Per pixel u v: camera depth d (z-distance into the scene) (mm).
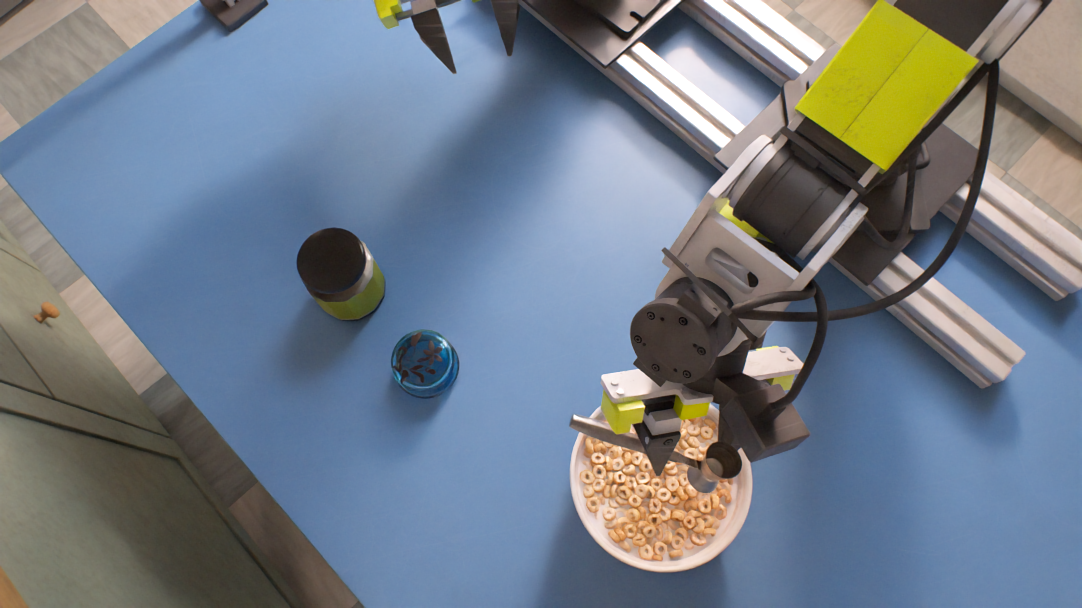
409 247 840
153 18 1872
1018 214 798
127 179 872
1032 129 1736
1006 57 1643
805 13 1849
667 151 874
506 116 892
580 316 811
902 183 795
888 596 717
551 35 928
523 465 761
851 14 1846
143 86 913
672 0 886
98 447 1105
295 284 828
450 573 730
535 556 733
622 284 822
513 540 738
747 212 487
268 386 791
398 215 853
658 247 836
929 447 761
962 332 758
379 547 738
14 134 894
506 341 803
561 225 846
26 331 1201
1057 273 778
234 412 783
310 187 866
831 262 822
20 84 1816
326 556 736
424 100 901
